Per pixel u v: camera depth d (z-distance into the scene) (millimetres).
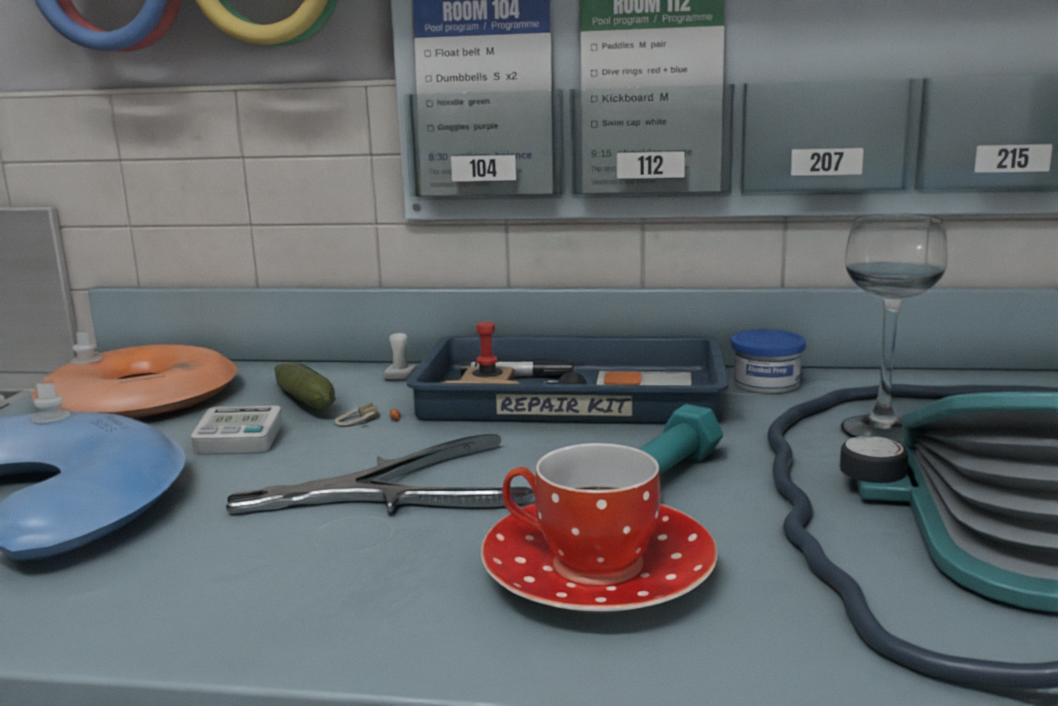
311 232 1111
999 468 591
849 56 963
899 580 613
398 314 1107
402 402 986
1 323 1189
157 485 731
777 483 742
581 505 577
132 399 934
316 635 572
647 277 1069
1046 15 927
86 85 1104
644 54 984
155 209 1131
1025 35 934
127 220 1142
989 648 538
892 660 530
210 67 1077
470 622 581
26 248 1155
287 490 750
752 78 982
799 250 1036
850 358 1046
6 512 657
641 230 1056
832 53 964
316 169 1089
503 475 795
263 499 738
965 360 1028
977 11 935
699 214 1029
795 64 972
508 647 554
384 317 1111
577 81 1008
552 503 589
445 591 617
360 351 1127
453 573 639
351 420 937
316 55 1056
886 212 1000
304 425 928
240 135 1092
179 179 1116
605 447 647
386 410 963
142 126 1104
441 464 822
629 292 1060
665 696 506
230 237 1128
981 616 570
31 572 659
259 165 1097
